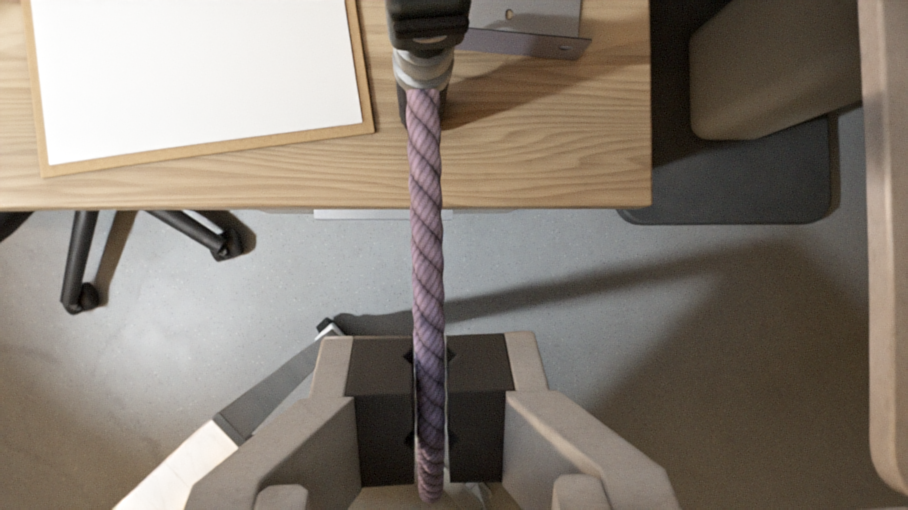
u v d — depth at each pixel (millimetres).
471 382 98
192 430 1174
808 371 1247
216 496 77
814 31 815
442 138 471
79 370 1164
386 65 470
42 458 1156
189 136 455
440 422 108
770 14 919
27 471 1154
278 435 87
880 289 458
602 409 1221
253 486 79
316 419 90
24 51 454
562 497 77
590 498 77
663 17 1206
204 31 458
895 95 452
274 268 1190
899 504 1253
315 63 462
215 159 461
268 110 459
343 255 1198
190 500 77
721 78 1075
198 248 1183
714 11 1212
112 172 456
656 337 1230
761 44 946
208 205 461
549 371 1216
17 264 1162
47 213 1168
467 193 471
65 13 452
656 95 1201
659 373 1229
